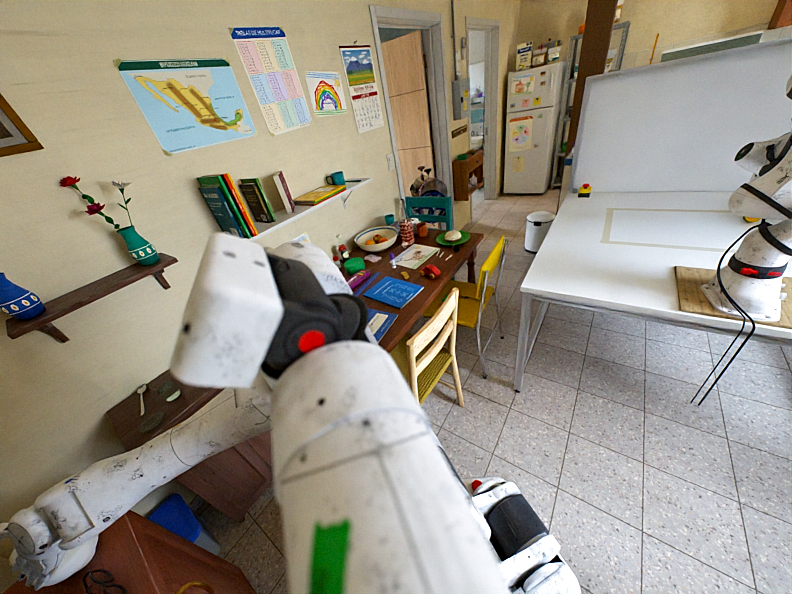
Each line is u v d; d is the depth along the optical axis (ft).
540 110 12.004
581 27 10.757
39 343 3.161
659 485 4.072
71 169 3.091
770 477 3.914
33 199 2.928
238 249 0.729
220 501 4.190
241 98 4.281
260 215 4.614
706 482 4.000
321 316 0.638
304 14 4.793
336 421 0.490
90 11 2.977
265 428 1.749
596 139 6.022
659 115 5.330
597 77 5.440
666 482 4.084
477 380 6.068
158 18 3.395
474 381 6.062
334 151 5.870
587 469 4.394
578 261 4.474
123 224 3.515
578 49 11.894
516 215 12.551
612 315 6.818
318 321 0.640
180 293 4.161
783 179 2.599
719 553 3.443
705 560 3.419
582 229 5.266
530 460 4.644
